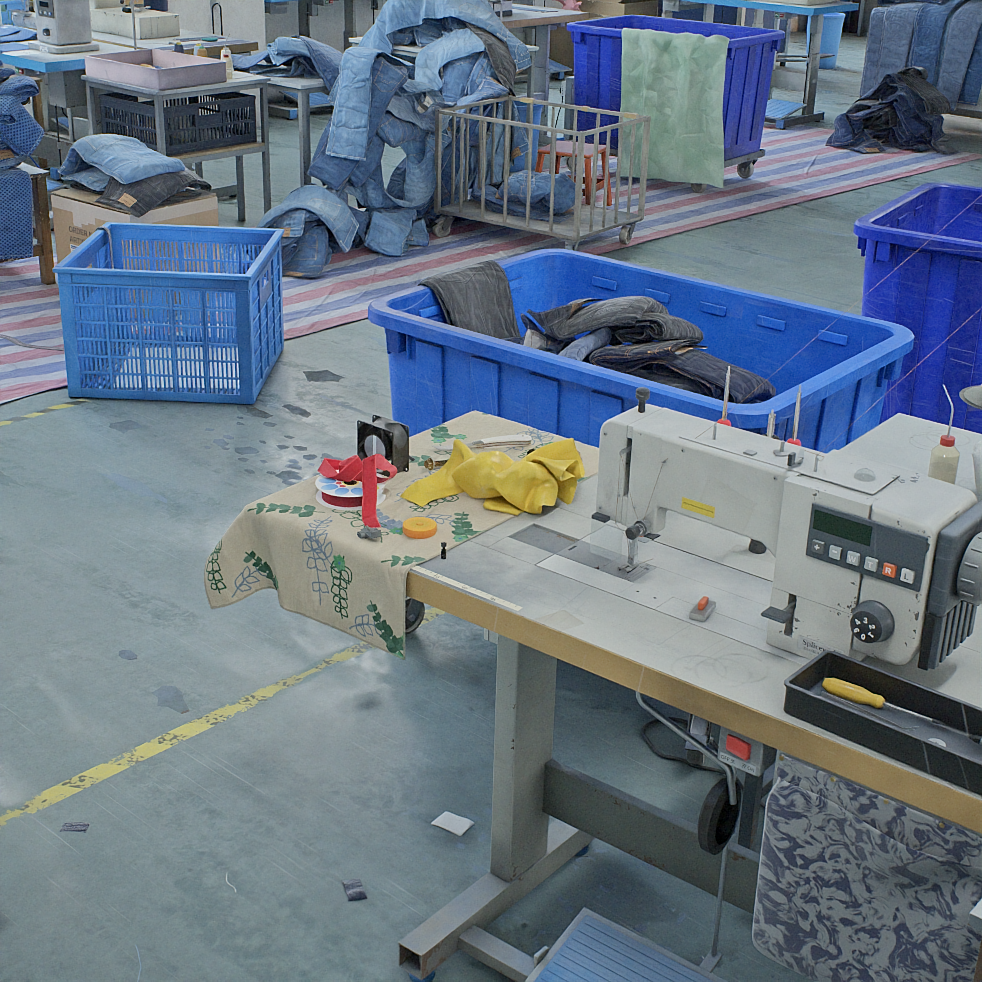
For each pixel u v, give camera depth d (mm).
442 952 2427
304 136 6553
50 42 6576
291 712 3156
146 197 5457
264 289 4925
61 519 3991
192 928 2534
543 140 8854
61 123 8492
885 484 1830
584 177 7419
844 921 1796
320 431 4619
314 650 3396
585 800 2492
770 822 1816
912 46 9372
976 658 1917
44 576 3690
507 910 2597
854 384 2994
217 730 3087
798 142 9200
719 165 7608
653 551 2177
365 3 10353
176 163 5566
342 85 6390
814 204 7660
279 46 6500
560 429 2968
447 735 3093
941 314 3949
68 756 2987
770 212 7470
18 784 2896
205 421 4669
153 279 4655
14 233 5758
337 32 10244
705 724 2977
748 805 2633
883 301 4023
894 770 1692
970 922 1479
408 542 2178
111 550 3831
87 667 3301
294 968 2452
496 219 6649
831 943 1812
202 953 2478
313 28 10081
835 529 1814
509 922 2569
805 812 1782
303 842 2755
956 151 9048
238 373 5037
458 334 3020
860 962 1795
